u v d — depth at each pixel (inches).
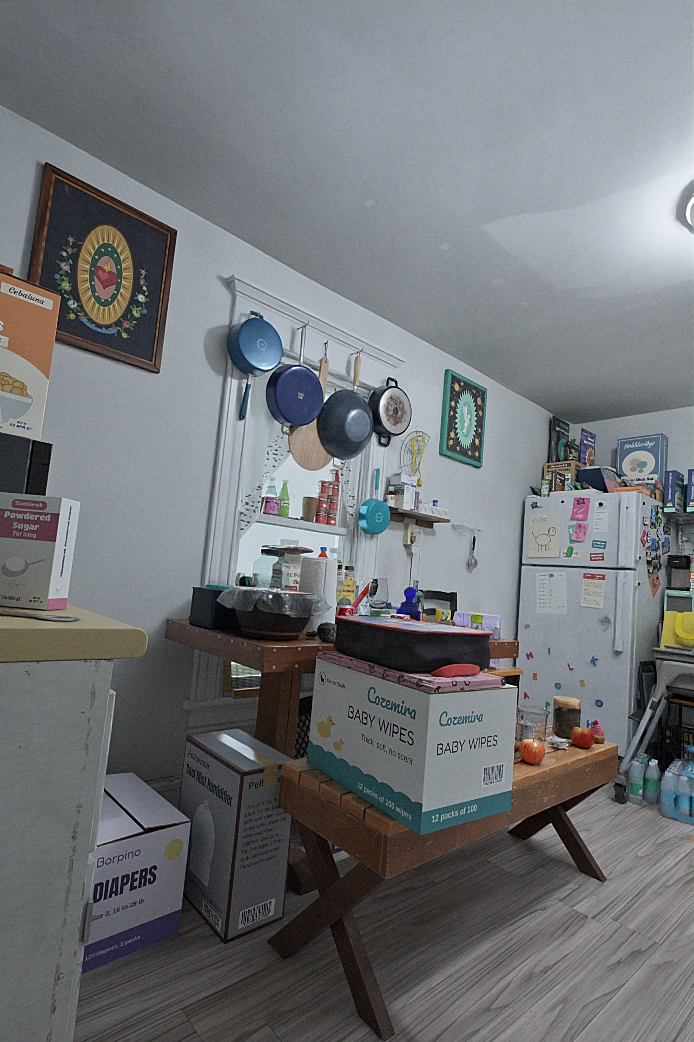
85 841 24.87
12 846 22.93
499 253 89.52
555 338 117.74
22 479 39.50
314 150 71.67
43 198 71.62
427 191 77.16
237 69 61.09
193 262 86.84
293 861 69.12
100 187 77.34
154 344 81.66
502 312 108.80
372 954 57.12
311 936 52.59
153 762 81.58
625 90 59.23
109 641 25.68
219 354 89.78
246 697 90.23
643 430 159.19
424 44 56.11
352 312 110.15
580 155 68.27
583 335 115.12
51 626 24.45
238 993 50.27
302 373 95.56
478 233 84.95
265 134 69.80
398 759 48.09
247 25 56.04
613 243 84.14
